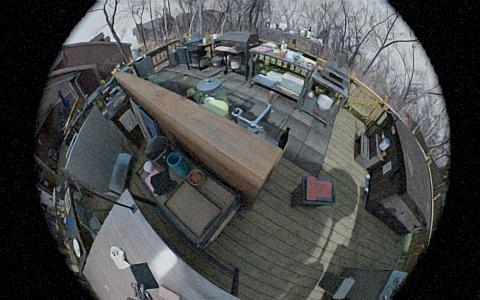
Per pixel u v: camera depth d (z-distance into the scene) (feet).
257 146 1.502
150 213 4.555
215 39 7.332
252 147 1.494
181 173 2.667
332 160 6.015
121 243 1.886
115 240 1.873
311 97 7.858
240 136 1.568
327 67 4.708
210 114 1.755
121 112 4.235
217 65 10.429
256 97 8.302
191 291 1.585
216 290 1.674
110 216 2.209
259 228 4.528
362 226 4.051
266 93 8.581
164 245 2.137
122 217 2.291
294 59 5.644
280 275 3.439
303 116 7.545
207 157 2.375
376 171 4.876
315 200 3.534
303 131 6.924
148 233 2.222
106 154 3.326
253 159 1.420
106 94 4.600
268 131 6.850
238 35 6.484
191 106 1.852
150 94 2.131
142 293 0.738
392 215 3.036
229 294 1.646
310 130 6.988
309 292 2.755
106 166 3.286
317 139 6.679
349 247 3.633
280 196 5.174
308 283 3.049
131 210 2.412
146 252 1.948
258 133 2.285
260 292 3.045
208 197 2.617
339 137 6.827
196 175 2.684
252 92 8.585
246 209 4.745
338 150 6.339
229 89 8.762
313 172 5.699
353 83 6.205
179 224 2.294
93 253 1.243
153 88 2.249
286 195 5.189
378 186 4.187
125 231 2.107
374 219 4.081
